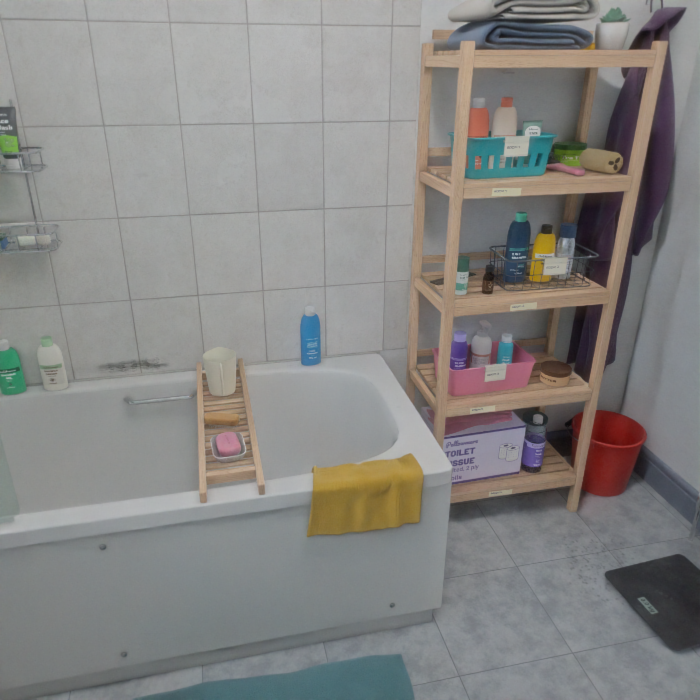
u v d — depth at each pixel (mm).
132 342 1997
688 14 1971
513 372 2029
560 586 1954
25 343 1924
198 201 1866
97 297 1915
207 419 1711
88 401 1972
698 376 2143
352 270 2063
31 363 1953
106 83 1690
